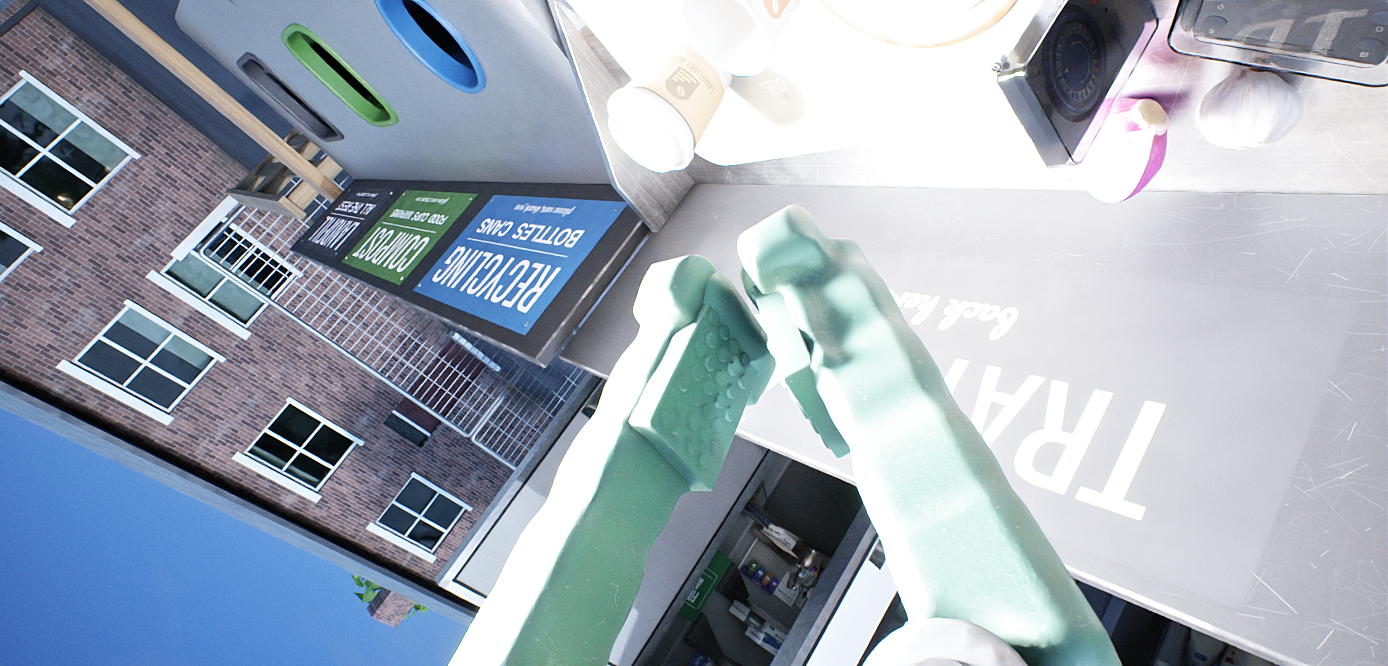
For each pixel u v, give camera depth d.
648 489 0.127
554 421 2.338
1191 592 0.372
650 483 0.127
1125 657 3.106
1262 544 0.367
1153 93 0.473
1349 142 0.426
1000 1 0.311
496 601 0.113
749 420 0.634
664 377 0.130
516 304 1.017
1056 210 0.579
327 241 1.957
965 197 0.649
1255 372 0.419
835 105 0.662
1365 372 0.387
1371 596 0.332
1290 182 0.469
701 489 0.135
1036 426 0.476
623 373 0.141
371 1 1.043
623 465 0.123
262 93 2.022
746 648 4.043
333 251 1.846
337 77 1.549
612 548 0.119
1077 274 0.530
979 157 0.615
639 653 2.643
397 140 1.596
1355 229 0.436
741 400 0.145
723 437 0.139
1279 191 0.479
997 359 0.525
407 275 1.379
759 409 0.634
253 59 1.726
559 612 0.109
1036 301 0.536
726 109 0.771
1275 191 0.480
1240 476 0.391
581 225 1.054
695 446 0.131
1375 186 0.439
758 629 3.777
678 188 0.950
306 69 1.549
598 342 0.860
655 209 0.933
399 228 1.617
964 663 0.067
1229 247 0.475
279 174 4.351
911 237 0.657
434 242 1.408
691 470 0.130
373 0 1.036
